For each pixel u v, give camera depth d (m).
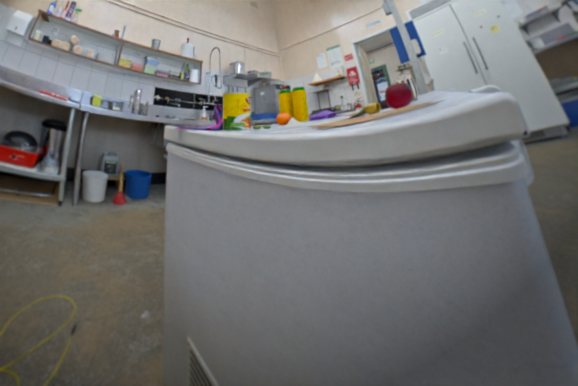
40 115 1.425
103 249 0.529
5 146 0.781
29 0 1.824
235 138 0.327
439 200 0.080
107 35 2.145
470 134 0.086
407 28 1.265
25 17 1.633
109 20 2.471
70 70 1.864
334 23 3.720
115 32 2.310
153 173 1.855
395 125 0.152
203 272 0.205
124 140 1.880
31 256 0.309
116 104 1.912
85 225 0.688
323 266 0.112
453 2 1.593
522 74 0.741
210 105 2.839
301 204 0.184
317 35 3.924
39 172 0.843
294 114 0.693
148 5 2.988
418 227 0.079
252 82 3.454
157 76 2.329
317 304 0.083
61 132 1.321
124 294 0.297
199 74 2.760
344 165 0.177
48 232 0.498
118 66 2.073
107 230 0.710
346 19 3.528
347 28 3.447
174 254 0.279
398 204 0.106
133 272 0.426
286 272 0.132
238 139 0.320
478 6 1.303
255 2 4.888
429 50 1.696
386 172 0.133
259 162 0.292
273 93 3.059
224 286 0.164
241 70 3.159
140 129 2.067
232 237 0.220
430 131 0.119
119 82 2.190
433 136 0.114
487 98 0.088
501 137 0.064
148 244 0.669
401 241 0.081
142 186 1.388
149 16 2.900
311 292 0.096
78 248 0.474
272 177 0.233
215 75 2.971
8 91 1.296
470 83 1.168
